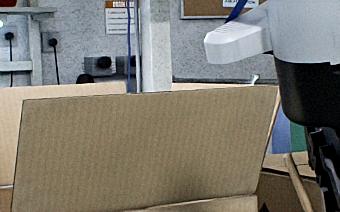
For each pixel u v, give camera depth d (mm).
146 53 1506
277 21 567
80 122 862
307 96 571
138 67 1516
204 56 4389
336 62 555
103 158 893
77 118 859
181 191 962
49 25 4010
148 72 1504
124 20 4177
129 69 3834
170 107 907
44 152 857
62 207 894
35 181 866
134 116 890
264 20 606
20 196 865
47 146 856
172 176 947
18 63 3890
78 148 874
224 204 997
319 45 553
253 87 950
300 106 578
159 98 896
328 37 550
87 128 869
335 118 569
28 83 3973
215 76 4422
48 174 870
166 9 1502
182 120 922
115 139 891
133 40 4206
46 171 868
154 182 938
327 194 669
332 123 570
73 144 869
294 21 555
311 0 546
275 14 567
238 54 593
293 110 585
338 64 558
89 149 881
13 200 863
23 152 846
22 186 862
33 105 829
